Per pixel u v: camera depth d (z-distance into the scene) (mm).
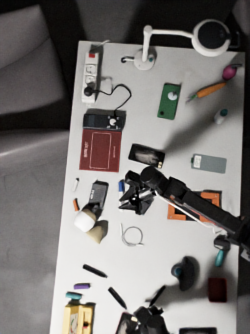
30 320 2315
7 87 2006
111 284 1552
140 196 1310
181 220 1588
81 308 1525
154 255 1568
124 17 2595
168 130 1643
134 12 2600
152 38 2573
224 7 2605
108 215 1592
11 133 1791
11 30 1850
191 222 1587
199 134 1641
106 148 1627
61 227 1585
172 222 1587
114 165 1617
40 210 2410
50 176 2440
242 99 1663
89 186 1609
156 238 1578
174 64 1686
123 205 1341
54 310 1538
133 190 1366
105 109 1657
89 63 1645
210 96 1665
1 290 2340
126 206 1350
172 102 1649
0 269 2358
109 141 1631
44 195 2423
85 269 1547
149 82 1674
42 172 2444
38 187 2430
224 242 1546
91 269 1548
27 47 1976
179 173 1617
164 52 1694
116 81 1675
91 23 2589
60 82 2072
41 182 2435
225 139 1637
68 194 1604
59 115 2016
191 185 1609
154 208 1596
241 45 1847
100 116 1621
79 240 1577
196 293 1547
